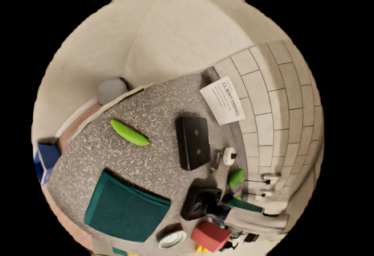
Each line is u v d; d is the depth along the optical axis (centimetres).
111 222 8.0
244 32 9.0
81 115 57.9
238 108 22.4
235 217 11.6
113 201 9.7
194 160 18.2
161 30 22.9
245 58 15.7
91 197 7.8
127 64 55.6
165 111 18.5
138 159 14.6
